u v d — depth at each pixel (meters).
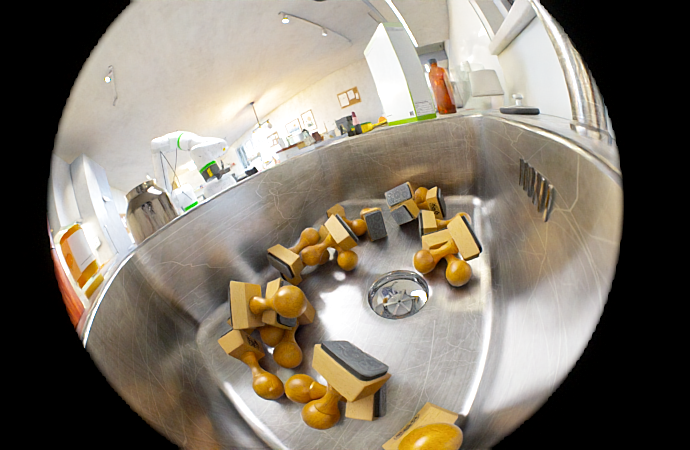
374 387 0.077
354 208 0.497
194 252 0.227
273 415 0.083
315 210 0.458
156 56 0.584
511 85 0.212
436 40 0.707
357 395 0.069
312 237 0.297
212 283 0.244
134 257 0.135
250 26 1.023
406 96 0.350
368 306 0.210
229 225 0.283
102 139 0.690
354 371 0.083
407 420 0.060
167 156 3.437
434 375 0.095
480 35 0.228
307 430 0.067
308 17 1.199
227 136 5.456
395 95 0.397
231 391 0.105
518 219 0.107
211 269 0.247
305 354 0.161
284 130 5.100
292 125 4.814
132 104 0.843
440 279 0.200
